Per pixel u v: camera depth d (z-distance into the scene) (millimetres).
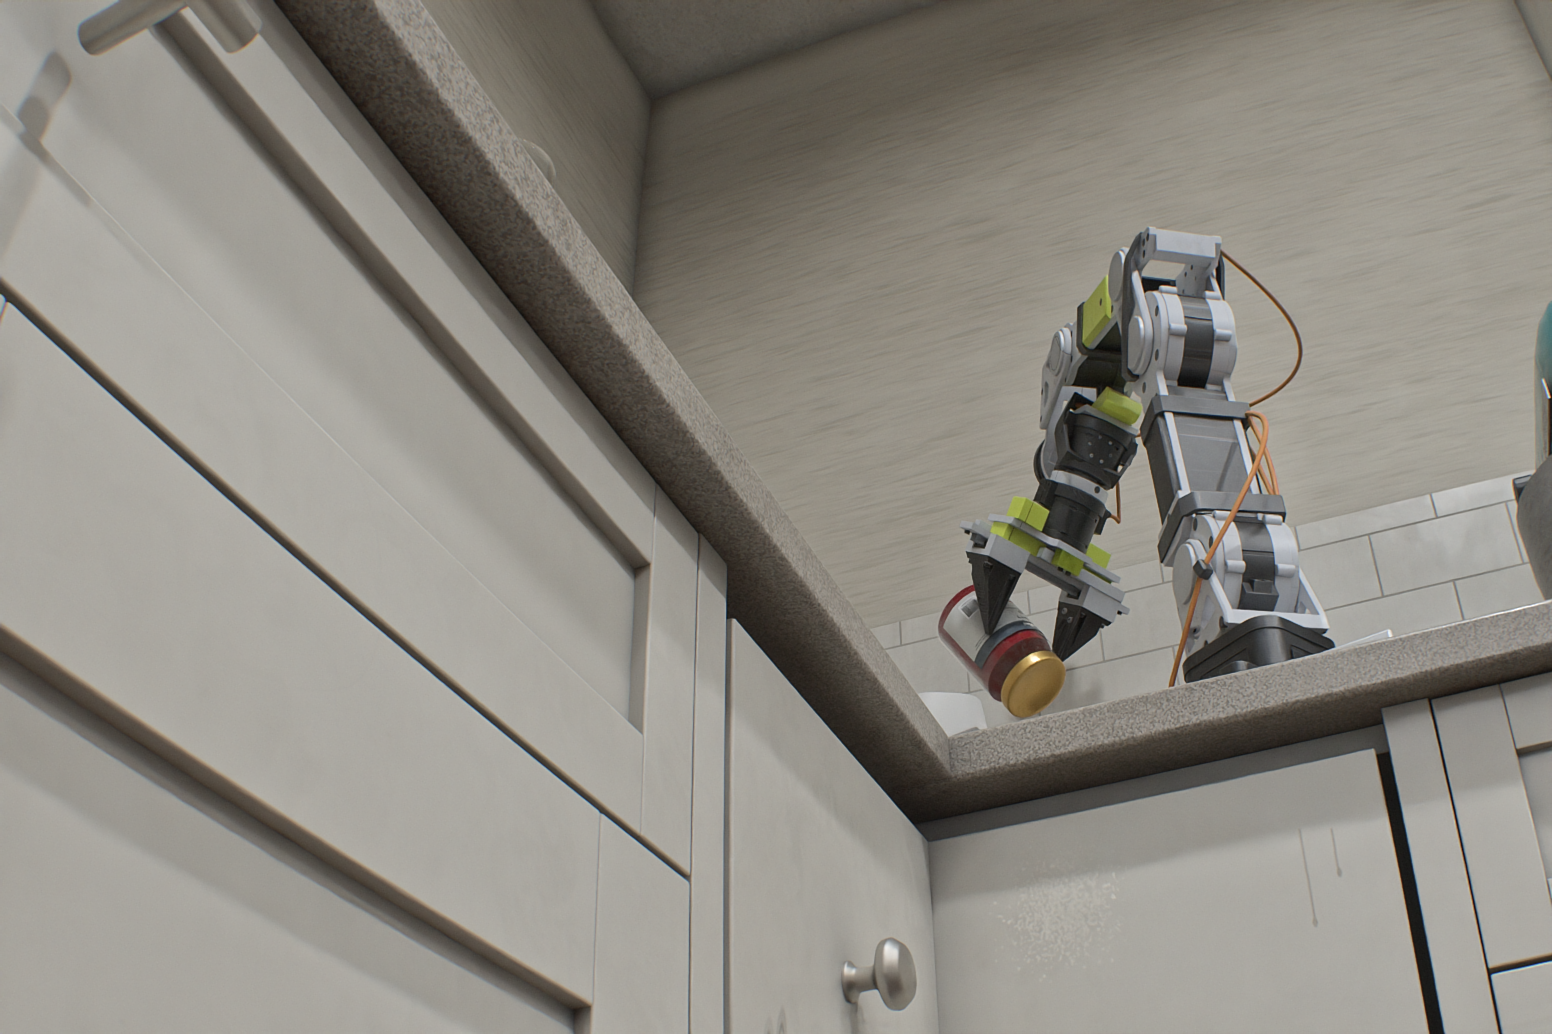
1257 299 1789
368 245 464
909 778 898
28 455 306
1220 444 1161
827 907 732
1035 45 2132
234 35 343
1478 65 1856
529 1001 477
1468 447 1606
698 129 2288
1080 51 2096
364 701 415
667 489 653
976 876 898
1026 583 1706
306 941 379
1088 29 2114
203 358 372
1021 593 1695
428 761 440
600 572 594
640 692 595
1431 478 1603
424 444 486
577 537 581
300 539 400
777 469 1903
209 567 361
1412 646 849
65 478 316
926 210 2038
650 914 556
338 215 452
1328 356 1719
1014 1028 846
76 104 346
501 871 465
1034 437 1798
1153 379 1197
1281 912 828
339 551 417
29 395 309
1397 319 1712
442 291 500
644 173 2280
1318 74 1933
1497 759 828
